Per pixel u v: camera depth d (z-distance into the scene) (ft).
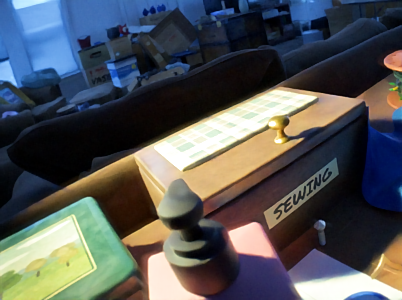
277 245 1.024
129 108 2.178
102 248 0.787
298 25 22.643
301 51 3.161
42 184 2.608
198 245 0.431
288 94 1.447
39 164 2.136
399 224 1.031
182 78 2.302
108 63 11.270
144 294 0.714
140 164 1.122
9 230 1.101
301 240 1.079
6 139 6.644
